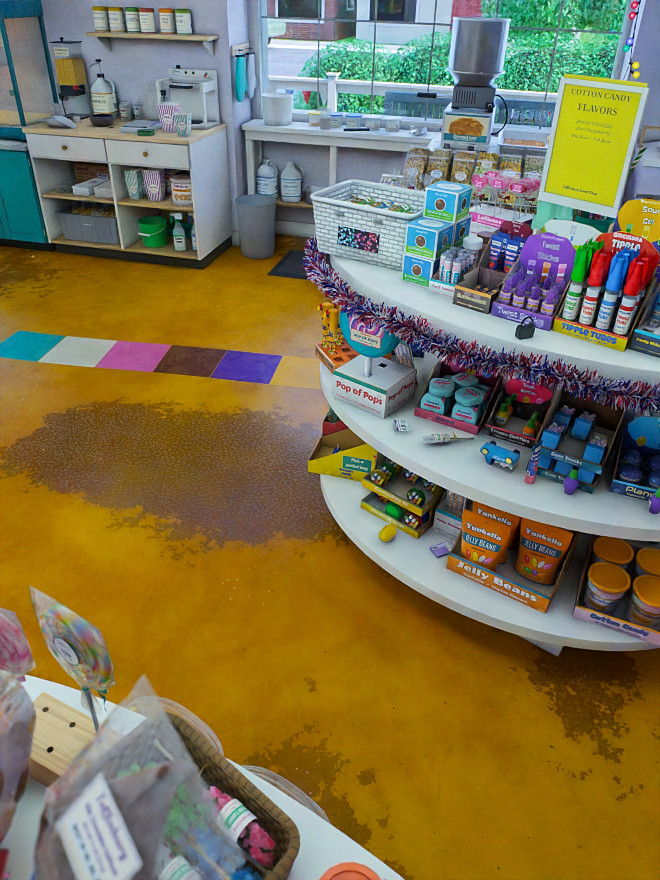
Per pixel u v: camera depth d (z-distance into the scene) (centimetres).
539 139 443.4
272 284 454.0
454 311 164.7
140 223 469.0
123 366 354.7
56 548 241.9
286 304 426.8
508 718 190.1
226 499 266.9
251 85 471.9
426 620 218.8
